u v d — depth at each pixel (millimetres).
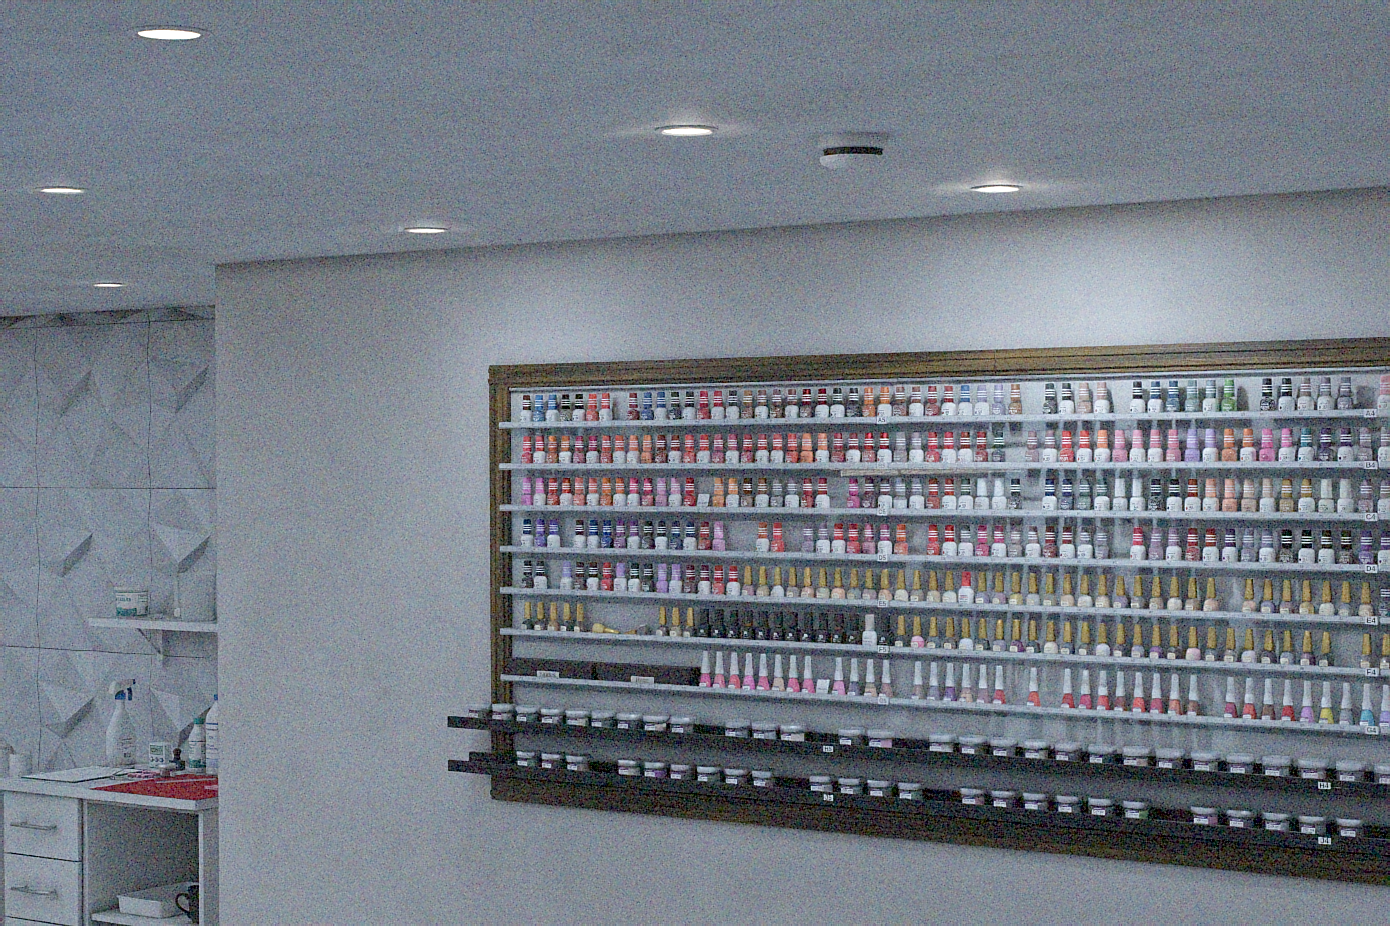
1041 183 4297
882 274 4964
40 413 8158
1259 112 3406
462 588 5591
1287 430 4448
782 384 5091
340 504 5798
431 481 5640
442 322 5617
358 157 3864
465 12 2599
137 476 7888
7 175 4084
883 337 4964
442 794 5629
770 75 3046
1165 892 4630
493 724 5404
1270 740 4502
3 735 8233
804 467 5005
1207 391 4532
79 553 8045
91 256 5756
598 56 2892
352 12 2595
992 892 4836
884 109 3355
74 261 5901
